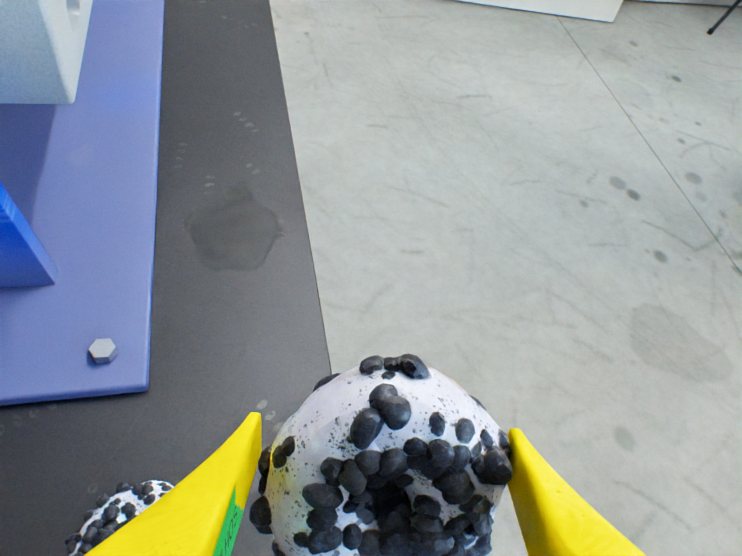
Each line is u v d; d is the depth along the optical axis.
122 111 0.603
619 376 1.642
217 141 0.611
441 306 1.701
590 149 2.296
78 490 0.381
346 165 2.022
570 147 2.284
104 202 0.523
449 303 1.713
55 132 0.569
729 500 1.458
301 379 0.455
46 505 0.373
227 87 0.671
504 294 1.766
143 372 0.428
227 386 0.442
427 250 1.831
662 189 2.205
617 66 2.738
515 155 2.200
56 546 0.360
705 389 1.658
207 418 0.424
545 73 2.603
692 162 2.344
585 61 2.723
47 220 0.501
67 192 0.524
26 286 0.458
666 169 2.290
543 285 1.812
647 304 1.828
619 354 1.690
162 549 0.135
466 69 2.525
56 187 0.526
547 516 0.157
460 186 2.043
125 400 0.423
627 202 2.126
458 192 2.022
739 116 2.620
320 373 0.461
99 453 0.398
